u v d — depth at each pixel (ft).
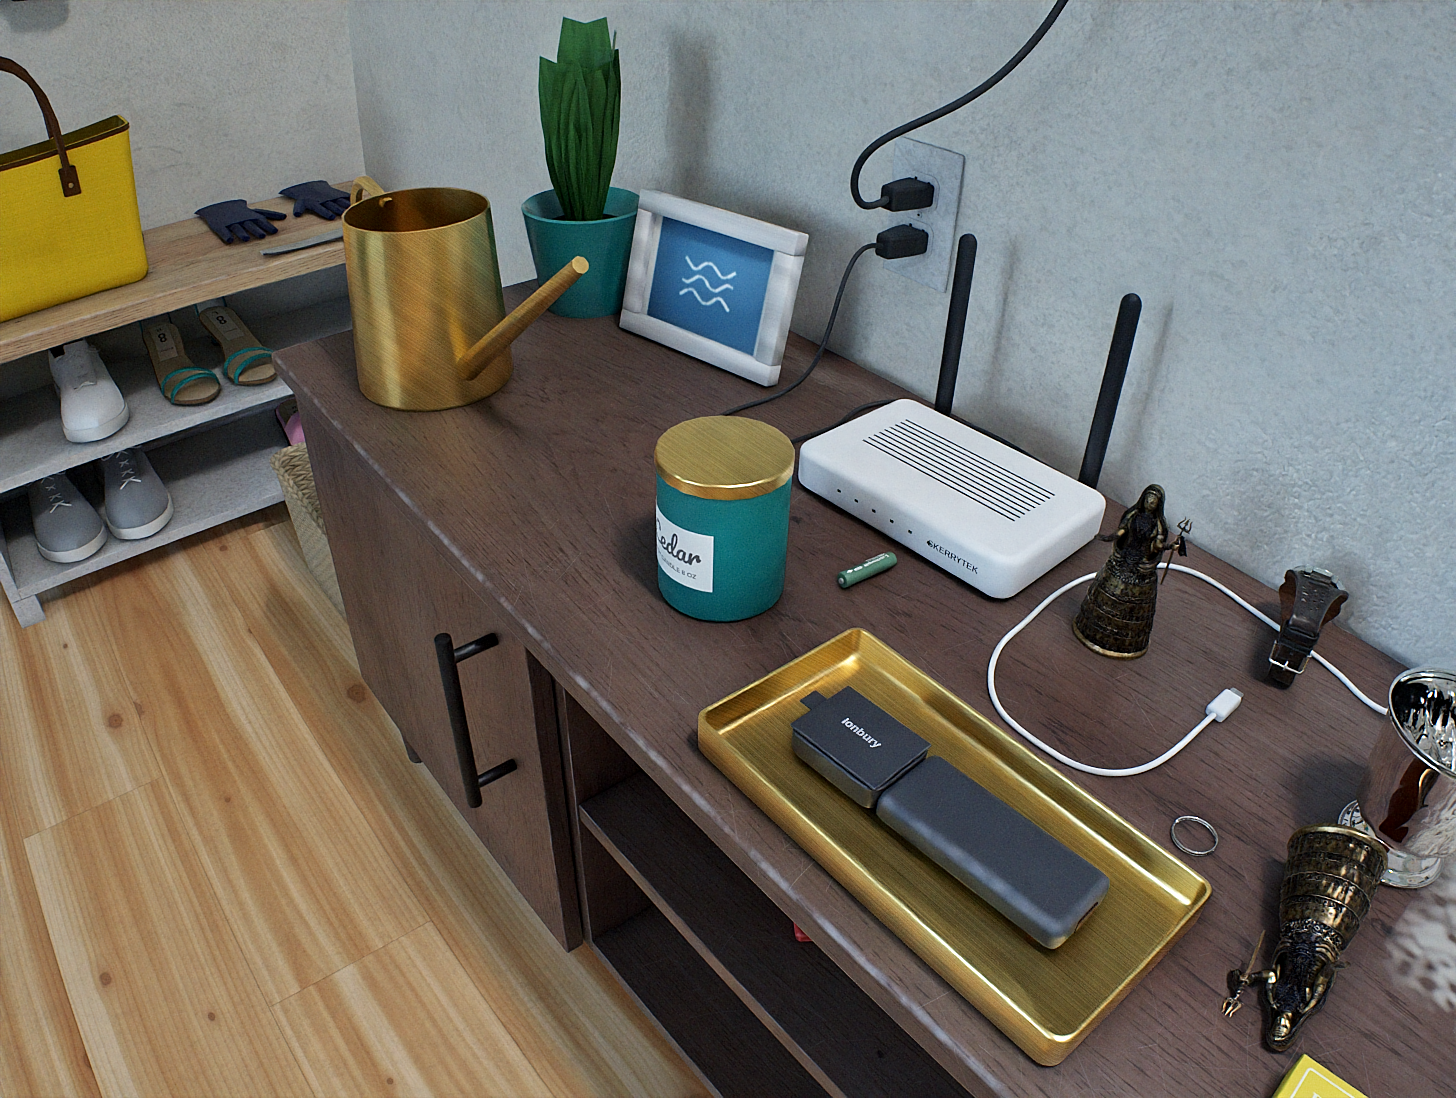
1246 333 2.073
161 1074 2.914
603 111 2.924
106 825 3.708
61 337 4.059
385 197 2.731
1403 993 1.368
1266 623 2.090
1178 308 2.182
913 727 1.806
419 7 4.482
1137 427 2.383
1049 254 2.402
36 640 4.557
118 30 4.459
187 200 5.122
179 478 5.345
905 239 2.607
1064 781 1.631
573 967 3.363
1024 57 2.020
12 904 3.362
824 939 1.510
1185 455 2.303
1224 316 2.100
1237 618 2.102
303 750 4.102
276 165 5.351
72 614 4.727
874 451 2.387
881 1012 2.084
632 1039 3.155
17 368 4.914
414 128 4.970
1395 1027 1.323
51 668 4.407
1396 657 2.034
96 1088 2.839
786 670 1.838
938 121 2.508
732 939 2.226
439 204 2.796
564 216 3.279
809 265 3.086
